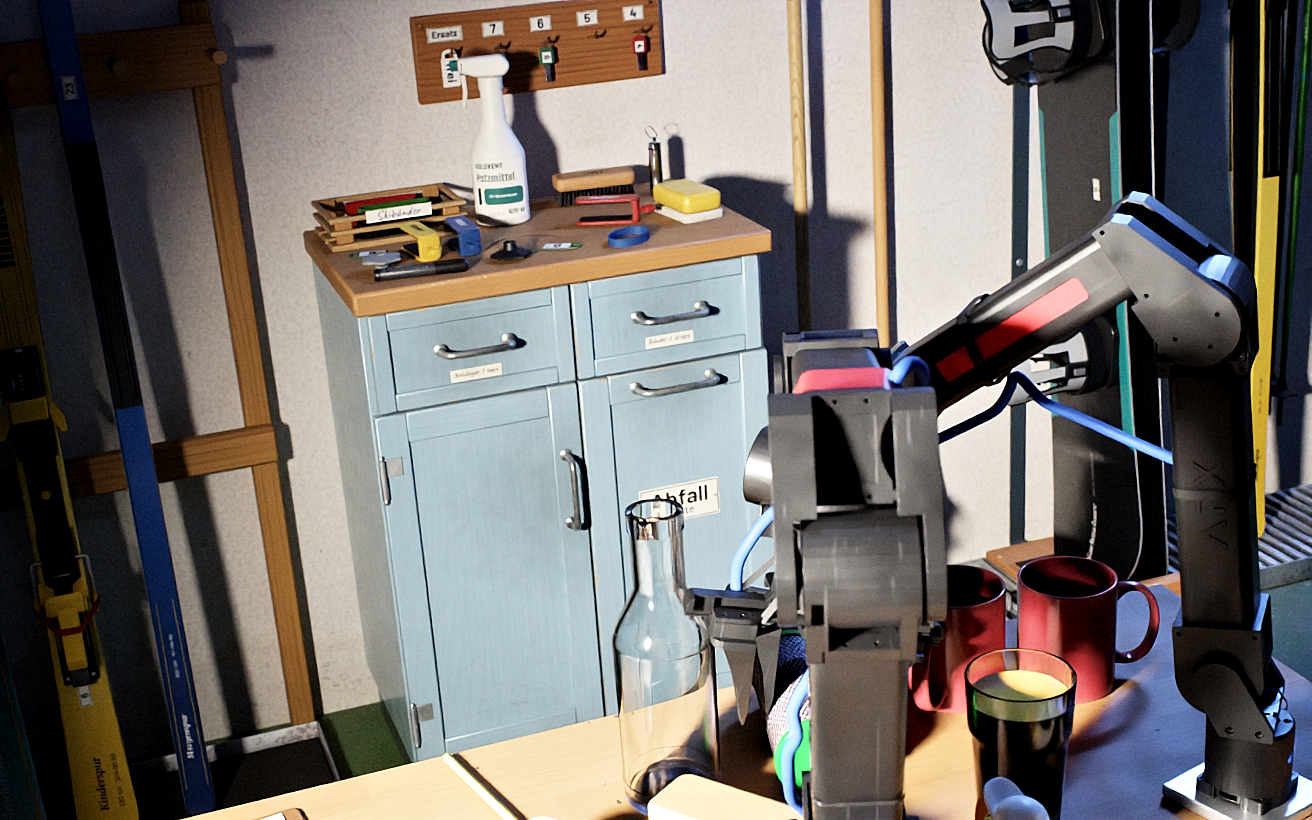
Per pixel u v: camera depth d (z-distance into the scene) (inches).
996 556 131.15
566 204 111.01
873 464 35.51
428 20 107.43
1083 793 52.26
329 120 107.95
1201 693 49.08
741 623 45.62
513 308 98.86
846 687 36.62
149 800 110.65
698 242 101.03
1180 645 49.24
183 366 109.56
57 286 105.46
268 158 107.39
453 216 105.65
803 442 34.76
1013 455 133.22
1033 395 50.51
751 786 53.71
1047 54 116.67
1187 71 128.22
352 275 98.74
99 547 111.29
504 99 111.32
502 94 105.53
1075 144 116.26
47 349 106.41
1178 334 45.78
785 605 34.57
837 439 35.45
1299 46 130.90
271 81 106.04
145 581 104.22
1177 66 127.79
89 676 103.90
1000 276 128.15
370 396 98.37
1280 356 139.43
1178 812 51.06
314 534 116.00
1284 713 50.62
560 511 103.82
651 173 112.05
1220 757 50.23
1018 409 132.07
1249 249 127.95
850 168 121.24
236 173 107.01
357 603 118.60
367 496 105.29
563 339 100.48
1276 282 133.64
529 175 113.44
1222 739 49.98
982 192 125.44
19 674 112.07
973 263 127.02
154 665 115.00
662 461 105.45
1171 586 118.44
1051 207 120.63
